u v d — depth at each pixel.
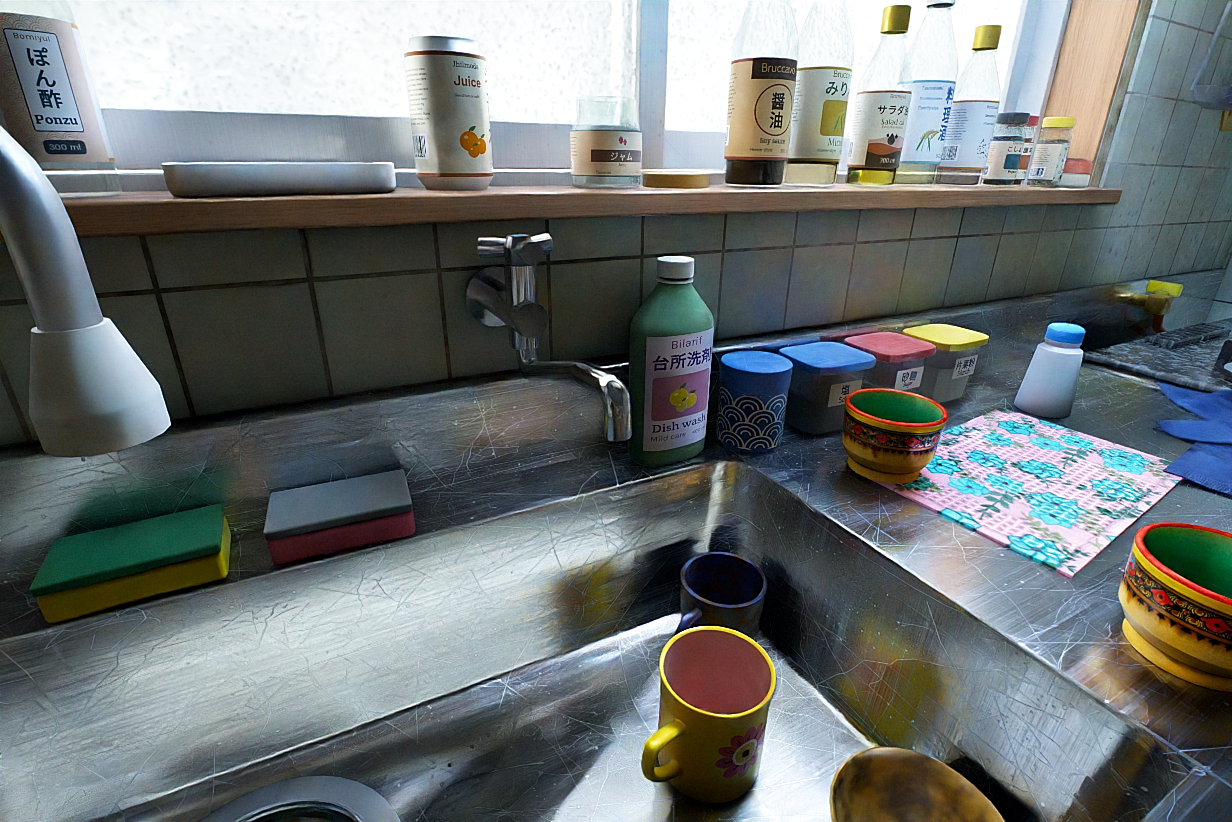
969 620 0.407
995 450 0.630
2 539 0.405
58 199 0.157
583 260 0.562
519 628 0.553
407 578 0.485
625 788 0.459
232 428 0.450
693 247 0.614
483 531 0.505
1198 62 0.933
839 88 0.633
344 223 0.431
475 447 0.551
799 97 0.646
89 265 0.395
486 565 0.516
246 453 0.460
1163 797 0.285
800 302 0.712
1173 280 1.147
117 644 0.399
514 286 0.447
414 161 0.556
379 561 0.469
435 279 0.505
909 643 0.453
